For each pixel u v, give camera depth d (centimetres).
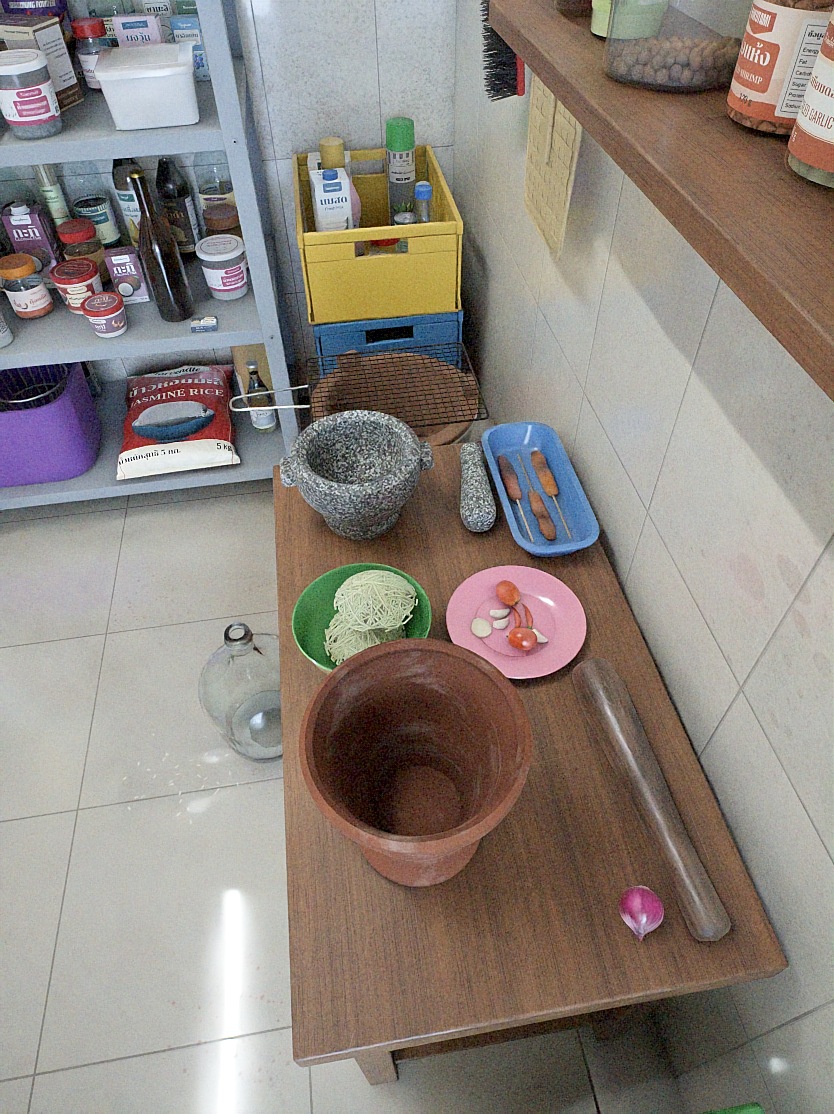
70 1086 103.7
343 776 63.6
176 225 161.3
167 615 160.7
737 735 72.4
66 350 143.4
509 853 70.1
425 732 69.7
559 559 95.4
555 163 88.8
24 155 117.4
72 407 163.0
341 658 81.9
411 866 66.9
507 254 134.7
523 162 117.8
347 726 64.4
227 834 127.7
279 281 185.6
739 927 65.3
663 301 76.1
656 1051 105.2
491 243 145.6
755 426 62.3
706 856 69.5
